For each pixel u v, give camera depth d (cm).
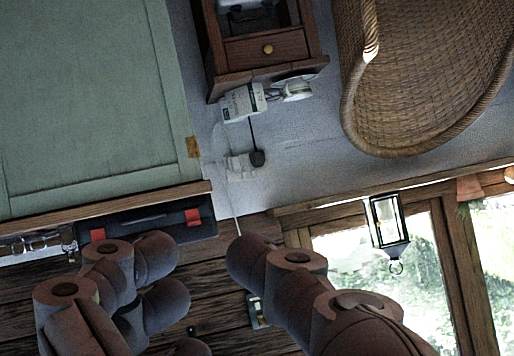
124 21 196.2
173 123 194.9
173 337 239.7
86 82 194.1
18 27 193.3
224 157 244.2
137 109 195.0
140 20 196.6
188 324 240.4
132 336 22.4
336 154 249.0
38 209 189.9
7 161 190.7
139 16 196.7
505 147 255.2
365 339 15.0
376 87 241.0
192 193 191.8
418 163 252.1
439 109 243.0
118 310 22.8
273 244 23.9
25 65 192.8
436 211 255.8
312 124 249.0
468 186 239.5
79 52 194.4
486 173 257.0
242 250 22.9
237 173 244.2
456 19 235.2
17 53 192.8
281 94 239.5
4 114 191.4
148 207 195.5
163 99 195.8
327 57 211.7
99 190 191.8
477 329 253.0
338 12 231.2
